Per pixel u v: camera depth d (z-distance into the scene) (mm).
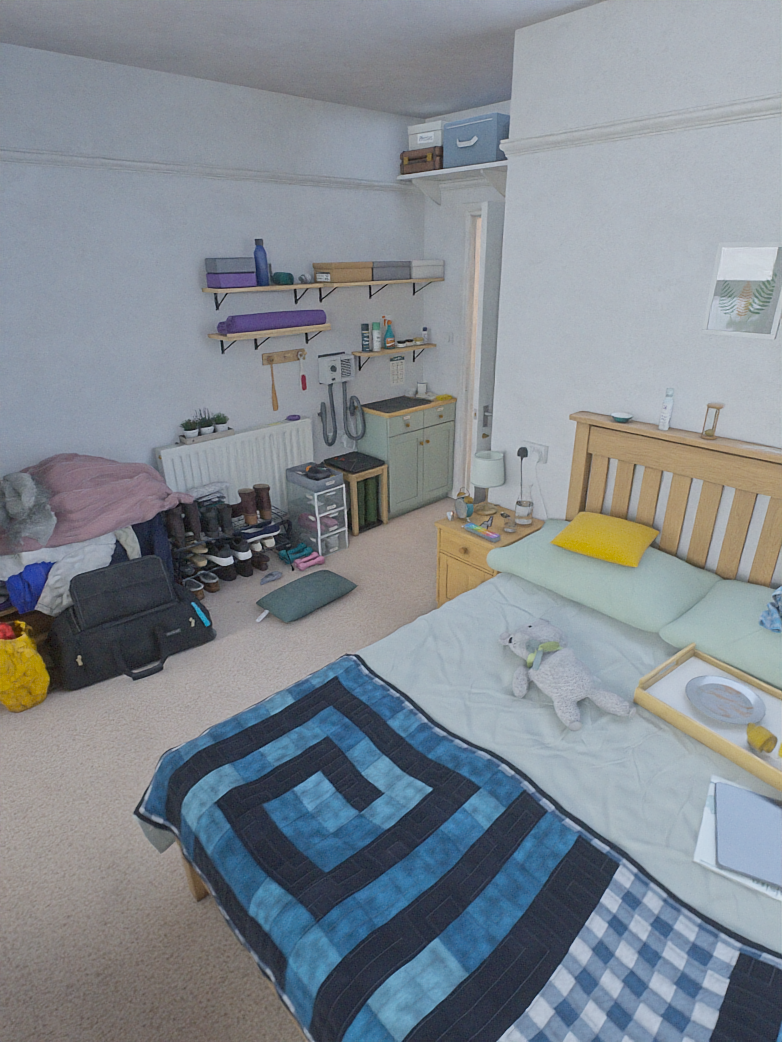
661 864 1294
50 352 2851
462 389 4329
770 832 1343
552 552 2337
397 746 1598
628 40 2073
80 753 2340
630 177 2197
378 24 2274
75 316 2877
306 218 3543
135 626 2728
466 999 1053
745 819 1375
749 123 1890
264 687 2683
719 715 1639
